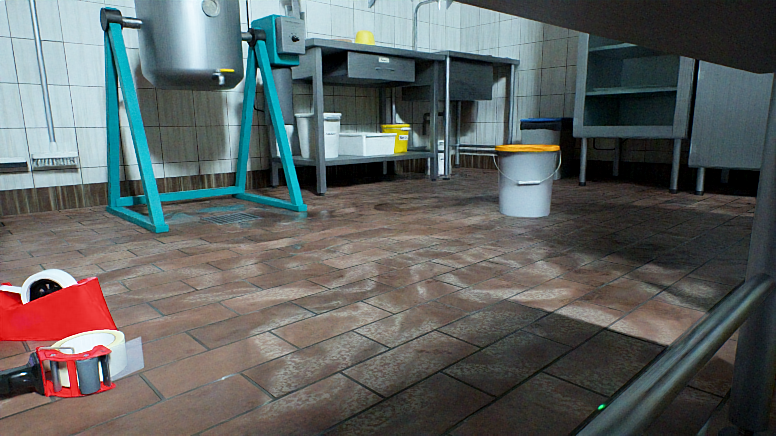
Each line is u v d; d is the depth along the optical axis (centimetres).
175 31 200.0
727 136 248.7
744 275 129.8
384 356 87.1
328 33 337.8
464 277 130.8
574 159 370.7
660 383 33.3
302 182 339.5
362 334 96.2
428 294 118.2
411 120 403.5
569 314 105.0
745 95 241.1
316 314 106.6
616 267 138.1
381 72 298.0
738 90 242.8
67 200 246.6
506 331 96.8
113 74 207.6
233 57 215.3
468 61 355.7
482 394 74.6
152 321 104.1
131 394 75.9
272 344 92.4
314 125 292.3
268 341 93.7
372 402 72.8
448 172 351.2
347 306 111.1
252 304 113.1
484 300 113.7
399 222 204.2
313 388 76.9
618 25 27.2
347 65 281.2
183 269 141.3
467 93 359.7
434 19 406.0
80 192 250.0
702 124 255.8
